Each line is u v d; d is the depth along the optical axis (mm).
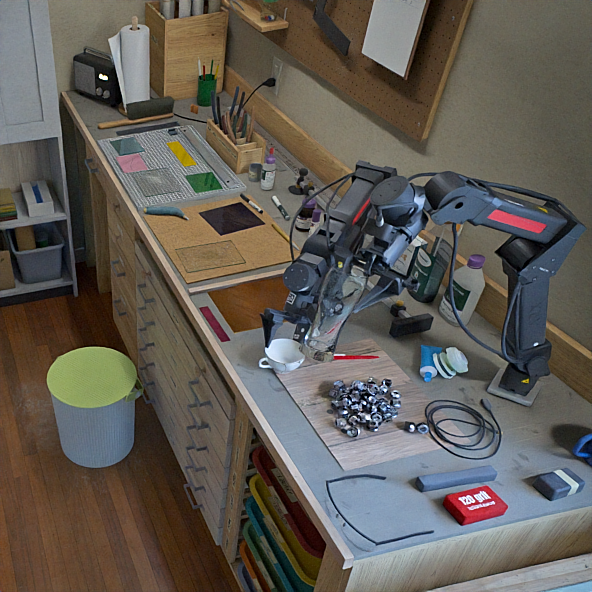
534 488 1378
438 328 1752
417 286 1179
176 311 2085
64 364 2521
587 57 1436
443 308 1771
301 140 2452
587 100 1448
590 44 1427
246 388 1614
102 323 3290
